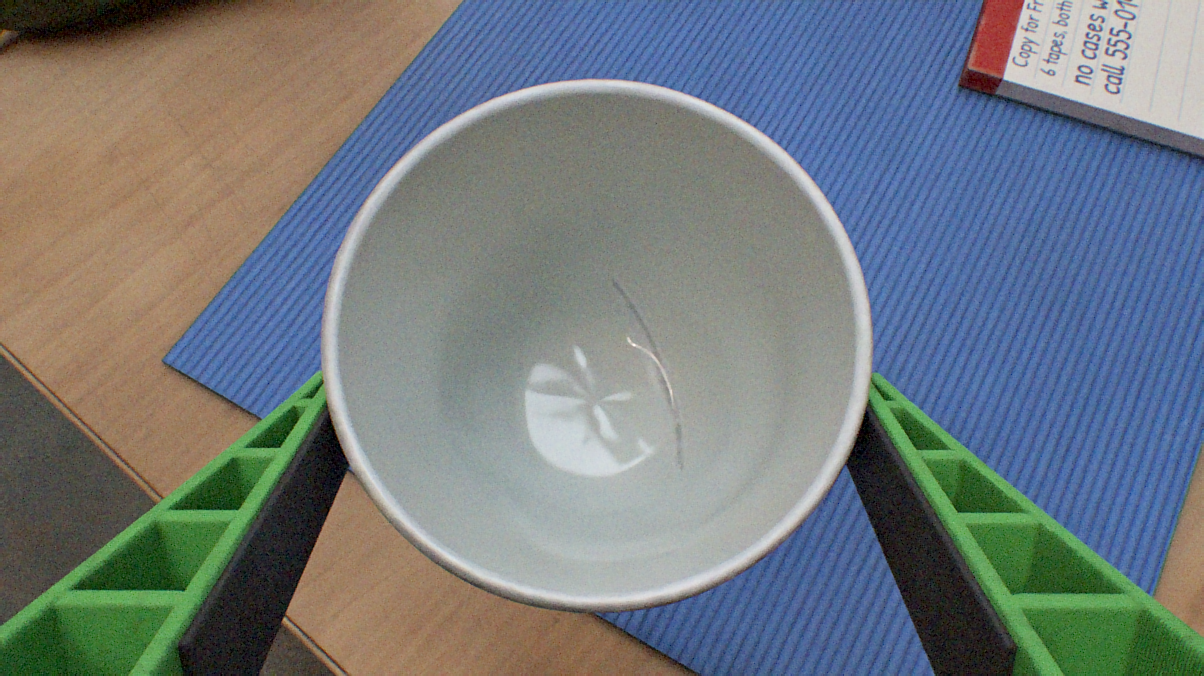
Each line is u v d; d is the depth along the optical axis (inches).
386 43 13.39
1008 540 4.39
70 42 13.33
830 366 5.69
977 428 10.99
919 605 4.58
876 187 12.35
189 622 3.71
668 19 13.48
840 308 5.64
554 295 7.32
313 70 13.17
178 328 11.53
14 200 12.25
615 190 6.51
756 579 10.25
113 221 12.14
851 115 12.82
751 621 10.07
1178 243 12.05
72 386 11.20
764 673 9.86
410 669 9.94
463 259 6.44
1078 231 12.11
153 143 12.64
